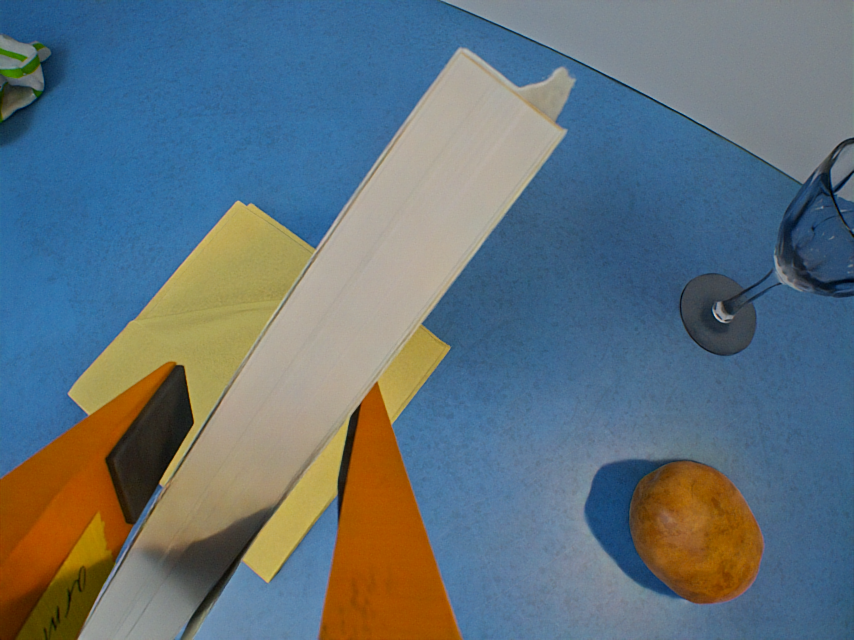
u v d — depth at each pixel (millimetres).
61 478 72
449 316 381
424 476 347
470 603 322
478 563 330
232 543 92
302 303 79
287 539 324
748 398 366
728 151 433
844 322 386
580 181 418
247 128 428
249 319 370
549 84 69
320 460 341
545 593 325
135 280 385
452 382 366
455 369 369
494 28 468
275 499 89
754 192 421
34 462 75
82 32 467
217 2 476
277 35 462
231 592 321
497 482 346
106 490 82
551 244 400
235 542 92
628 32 403
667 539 282
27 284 383
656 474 307
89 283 384
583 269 394
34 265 388
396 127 430
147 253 392
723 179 423
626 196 415
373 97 440
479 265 393
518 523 338
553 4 418
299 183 412
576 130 434
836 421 361
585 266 395
